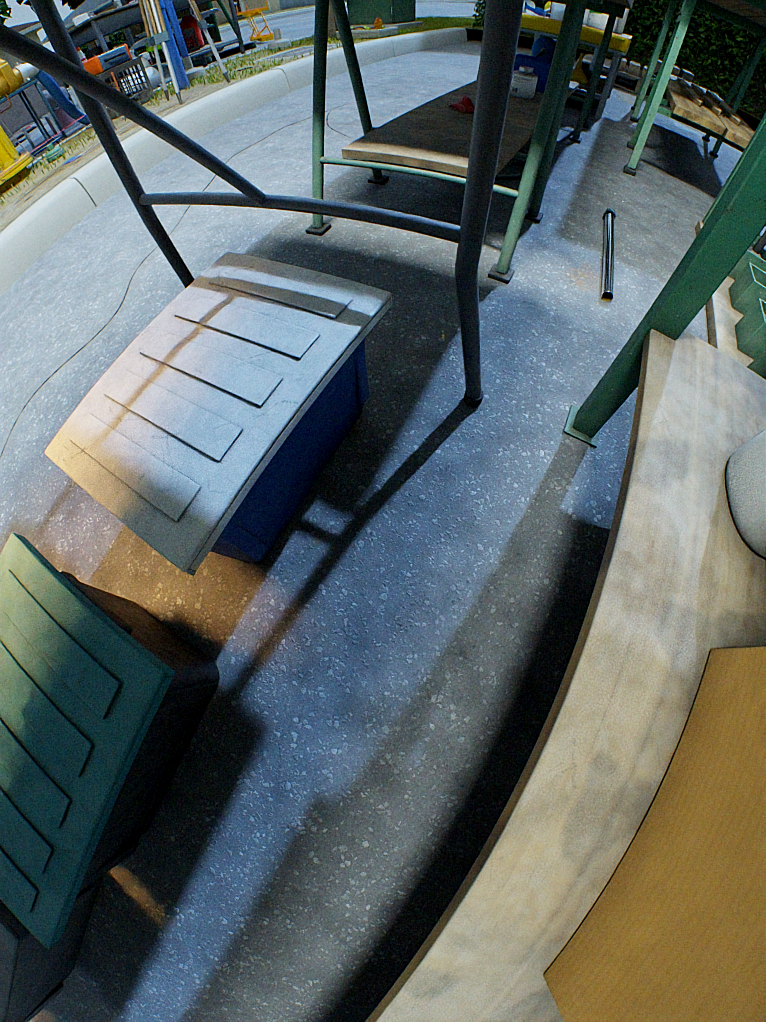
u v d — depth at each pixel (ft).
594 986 0.389
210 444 1.072
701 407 0.990
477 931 0.571
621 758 0.690
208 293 1.338
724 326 2.011
